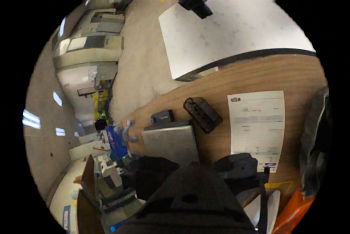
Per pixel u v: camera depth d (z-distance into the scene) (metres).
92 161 1.520
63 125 2.081
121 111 3.322
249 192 0.071
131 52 2.074
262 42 0.124
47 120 0.783
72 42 0.801
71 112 3.595
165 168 0.117
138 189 0.084
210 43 0.228
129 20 1.959
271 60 0.112
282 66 0.096
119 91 3.127
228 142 0.240
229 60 0.237
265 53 0.152
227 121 0.230
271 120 0.151
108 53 2.206
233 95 0.203
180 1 0.110
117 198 0.676
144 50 1.678
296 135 0.103
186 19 0.235
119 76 2.933
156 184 0.090
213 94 0.238
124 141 0.544
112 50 2.170
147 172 0.099
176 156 0.323
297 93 0.086
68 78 1.719
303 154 0.062
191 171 0.059
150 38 1.474
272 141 0.155
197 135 0.303
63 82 1.628
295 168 0.098
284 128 0.129
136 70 2.027
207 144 0.286
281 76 0.108
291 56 0.062
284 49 0.084
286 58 0.078
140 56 1.815
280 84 0.116
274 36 0.083
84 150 2.664
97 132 6.829
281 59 0.090
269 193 0.155
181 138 0.287
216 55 0.232
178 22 0.261
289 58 0.070
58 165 0.960
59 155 1.215
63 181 0.679
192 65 0.294
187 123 0.275
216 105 0.240
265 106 0.156
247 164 0.075
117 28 2.364
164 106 0.371
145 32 1.529
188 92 0.287
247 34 0.142
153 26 1.331
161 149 0.372
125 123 0.735
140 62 1.855
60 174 0.882
